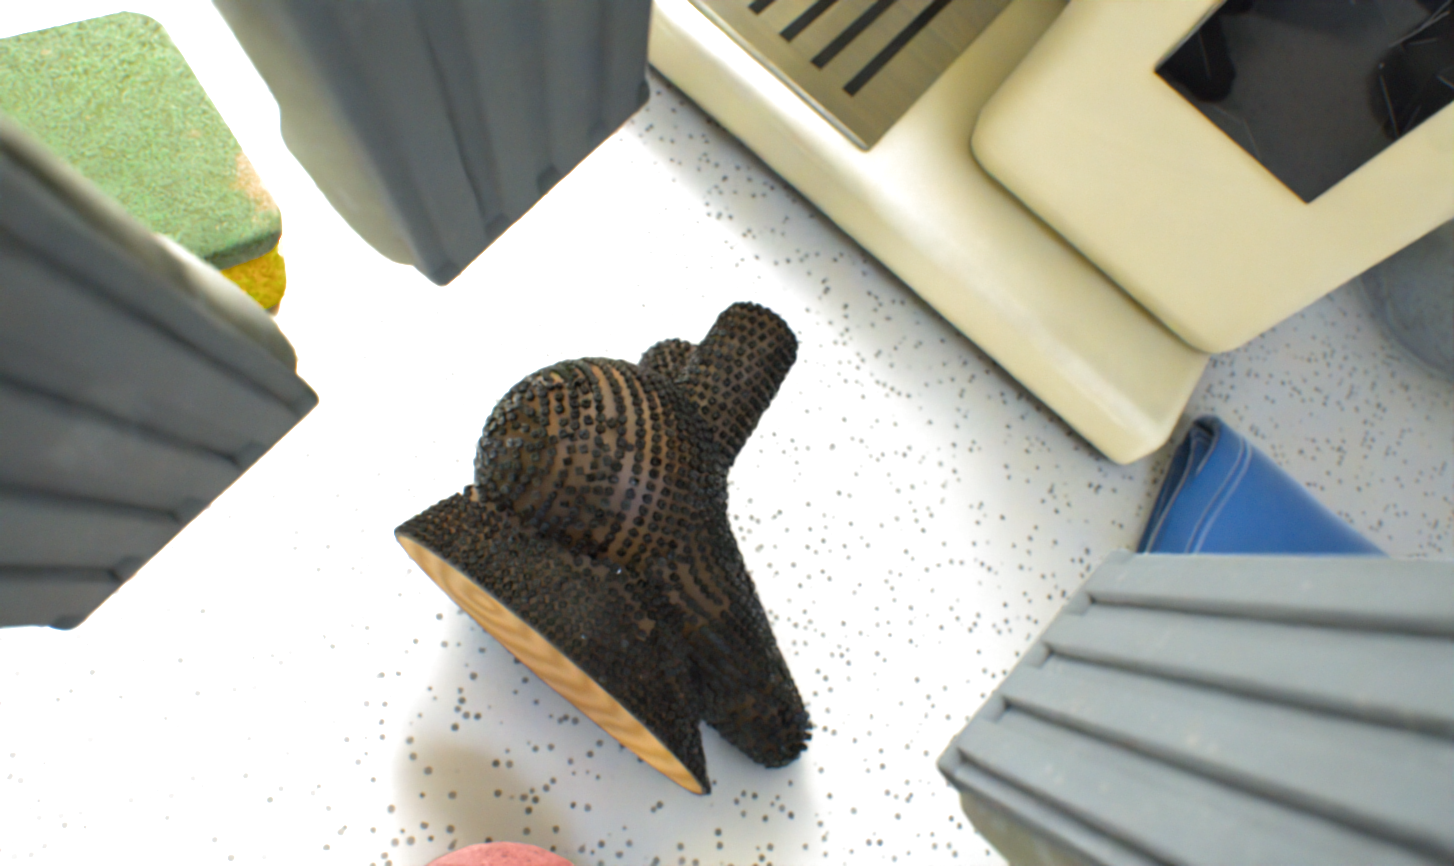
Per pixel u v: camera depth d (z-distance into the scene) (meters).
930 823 0.251
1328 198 0.246
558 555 0.203
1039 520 0.298
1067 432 0.315
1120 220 0.283
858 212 0.295
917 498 0.286
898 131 0.301
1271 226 0.259
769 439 0.278
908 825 0.249
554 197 0.285
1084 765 0.054
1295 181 0.246
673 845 0.228
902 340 0.307
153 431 0.051
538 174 0.067
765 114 0.291
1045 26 0.344
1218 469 0.305
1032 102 0.275
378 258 0.259
